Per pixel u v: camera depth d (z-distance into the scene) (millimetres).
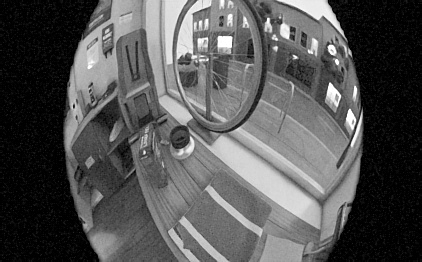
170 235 232
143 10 489
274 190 375
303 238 154
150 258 350
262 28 197
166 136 604
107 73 490
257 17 185
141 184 360
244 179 430
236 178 435
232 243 232
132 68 540
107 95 427
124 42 379
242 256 191
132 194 717
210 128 582
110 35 297
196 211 300
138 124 680
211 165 482
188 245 225
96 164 350
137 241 406
